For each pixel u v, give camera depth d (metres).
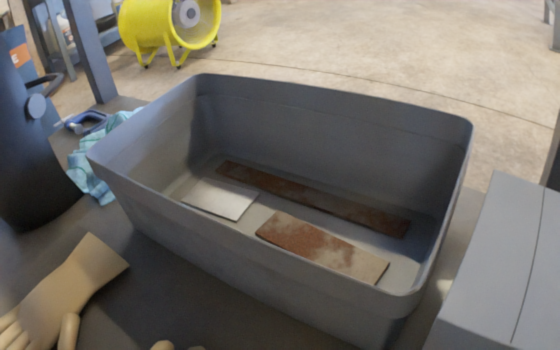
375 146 0.374
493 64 1.212
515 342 0.127
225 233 0.248
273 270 0.253
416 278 0.308
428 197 0.364
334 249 0.349
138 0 1.538
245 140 0.490
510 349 0.127
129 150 0.411
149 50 1.798
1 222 0.495
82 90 1.750
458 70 1.192
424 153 0.341
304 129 0.420
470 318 0.146
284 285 0.262
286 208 0.413
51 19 1.666
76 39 0.690
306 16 1.989
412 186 0.370
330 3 2.201
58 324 0.307
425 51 1.362
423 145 0.337
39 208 0.447
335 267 0.332
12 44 0.744
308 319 0.284
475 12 1.842
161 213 0.301
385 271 0.324
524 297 0.144
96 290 0.348
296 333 0.295
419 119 0.326
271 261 0.233
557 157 0.245
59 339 0.286
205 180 0.473
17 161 0.395
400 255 0.334
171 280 0.361
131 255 0.397
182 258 0.383
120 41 2.515
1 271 0.399
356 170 0.406
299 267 0.217
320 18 1.914
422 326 0.274
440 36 1.499
